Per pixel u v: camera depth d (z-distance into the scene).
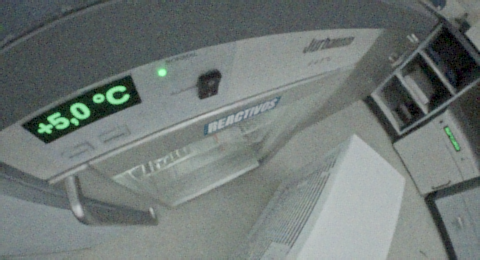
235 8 0.068
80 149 0.143
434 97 1.063
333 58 0.265
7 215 0.113
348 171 0.426
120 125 0.156
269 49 0.176
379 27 0.141
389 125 1.256
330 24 0.106
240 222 0.844
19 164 0.107
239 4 0.067
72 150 0.137
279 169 0.997
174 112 0.187
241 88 0.216
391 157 1.190
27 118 0.086
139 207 0.437
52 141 0.115
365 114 1.324
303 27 0.098
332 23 0.106
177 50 0.073
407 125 1.152
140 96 0.142
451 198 0.830
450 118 0.772
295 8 0.082
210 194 0.879
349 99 0.988
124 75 0.115
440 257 0.871
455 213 0.803
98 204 0.286
